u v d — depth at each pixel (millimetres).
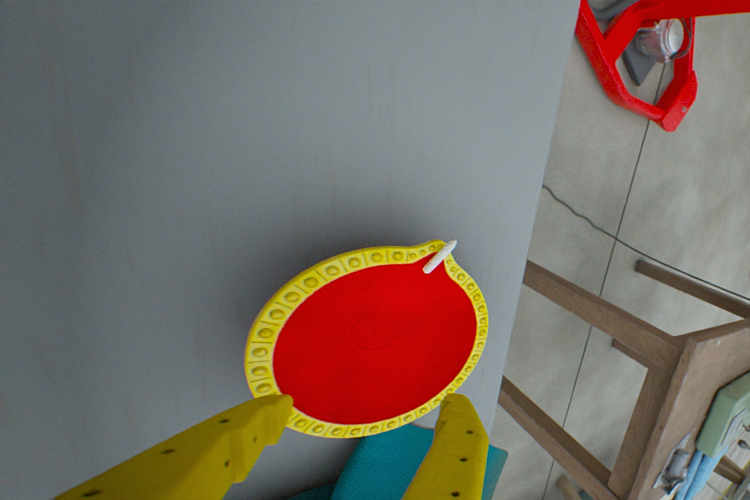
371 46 123
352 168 133
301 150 121
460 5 137
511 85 163
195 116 102
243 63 104
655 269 1587
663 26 1008
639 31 1060
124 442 117
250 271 123
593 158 1202
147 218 102
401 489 186
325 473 172
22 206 88
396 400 161
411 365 168
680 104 1282
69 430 108
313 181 126
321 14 111
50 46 82
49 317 97
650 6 958
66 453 109
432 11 132
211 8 96
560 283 894
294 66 112
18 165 85
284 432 152
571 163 1143
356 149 131
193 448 65
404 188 148
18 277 91
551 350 1447
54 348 100
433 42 135
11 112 82
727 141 1818
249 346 110
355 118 128
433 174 154
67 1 82
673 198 1661
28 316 95
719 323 2897
